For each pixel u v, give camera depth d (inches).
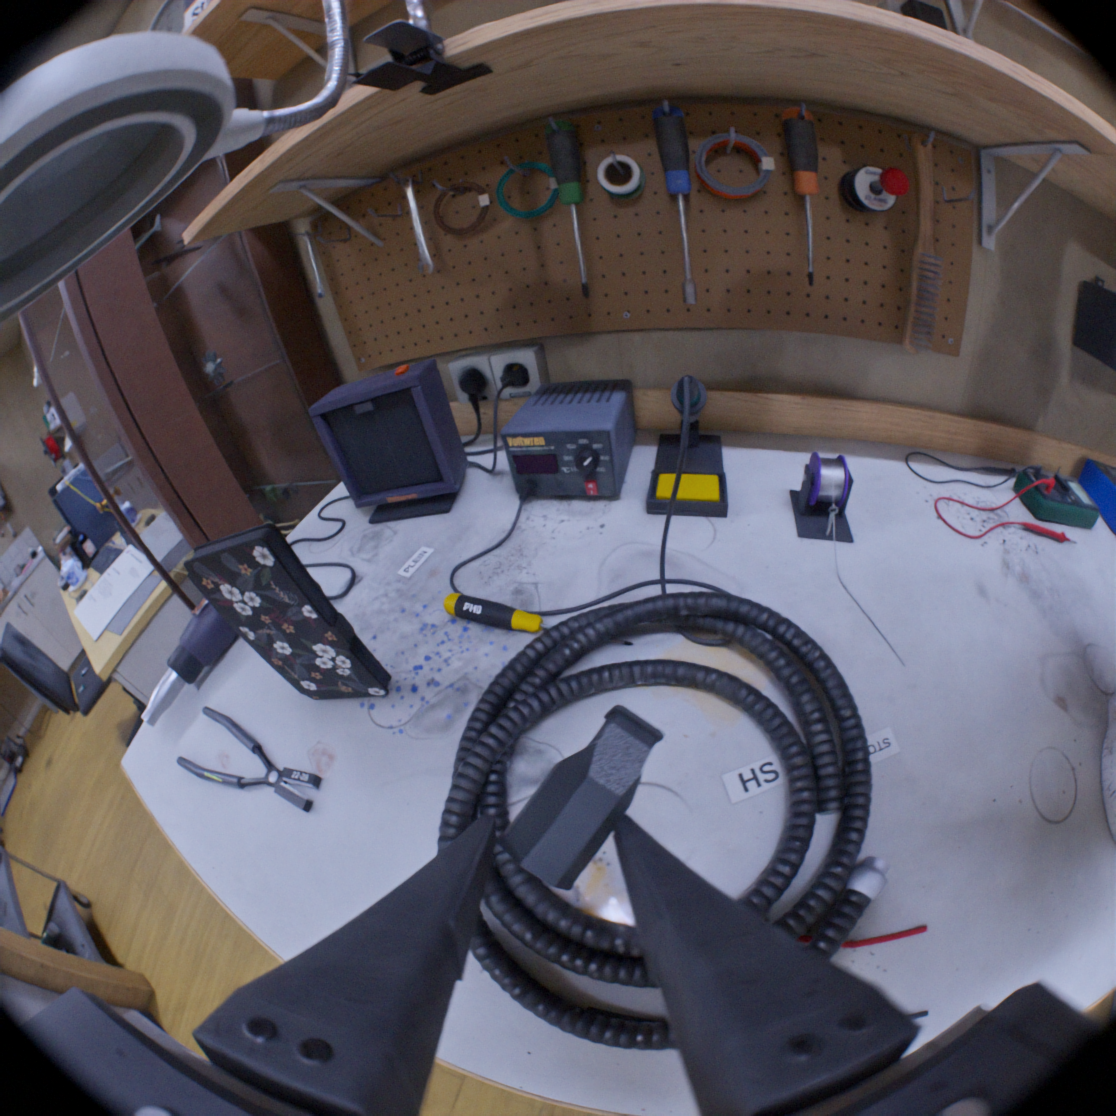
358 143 9.70
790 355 17.63
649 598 11.13
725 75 7.25
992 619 8.90
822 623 10.93
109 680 35.32
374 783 9.45
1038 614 8.15
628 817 4.51
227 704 11.93
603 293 17.26
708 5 3.22
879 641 9.90
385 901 2.25
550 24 4.50
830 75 5.29
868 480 15.68
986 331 11.74
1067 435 11.82
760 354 18.17
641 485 18.03
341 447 17.41
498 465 21.75
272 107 11.02
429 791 9.20
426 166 13.85
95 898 18.05
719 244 14.08
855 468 16.53
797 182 9.75
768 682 9.98
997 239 8.19
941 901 4.09
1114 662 5.04
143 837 30.37
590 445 15.67
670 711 10.01
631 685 10.83
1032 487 11.33
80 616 23.46
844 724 7.87
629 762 4.51
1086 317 6.54
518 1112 10.87
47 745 40.23
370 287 19.35
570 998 4.93
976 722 6.91
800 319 15.18
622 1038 3.70
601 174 11.89
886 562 12.03
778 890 5.56
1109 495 8.59
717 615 10.61
